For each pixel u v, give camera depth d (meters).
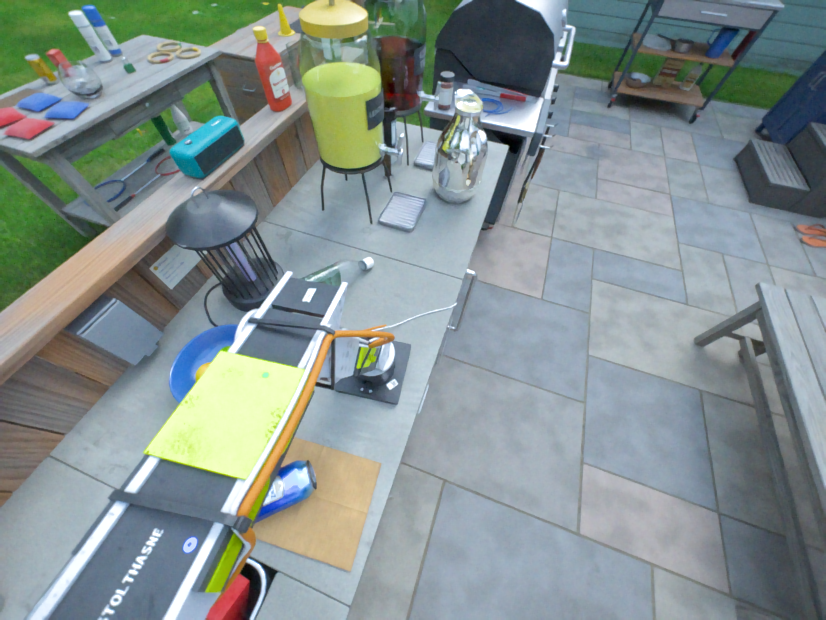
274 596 0.493
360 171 0.831
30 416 0.547
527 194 2.512
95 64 1.869
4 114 1.477
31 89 1.679
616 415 1.576
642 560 1.265
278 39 2.573
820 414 1.161
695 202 2.516
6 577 0.497
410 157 1.154
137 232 0.600
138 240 0.589
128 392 0.660
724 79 2.883
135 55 1.953
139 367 0.691
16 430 0.534
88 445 0.603
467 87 1.475
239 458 0.179
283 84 0.829
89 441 0.607
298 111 0.883
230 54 2.411
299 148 1.014
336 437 0.623
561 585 1.214
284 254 0.881
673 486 1.410
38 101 1.555
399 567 1.231
